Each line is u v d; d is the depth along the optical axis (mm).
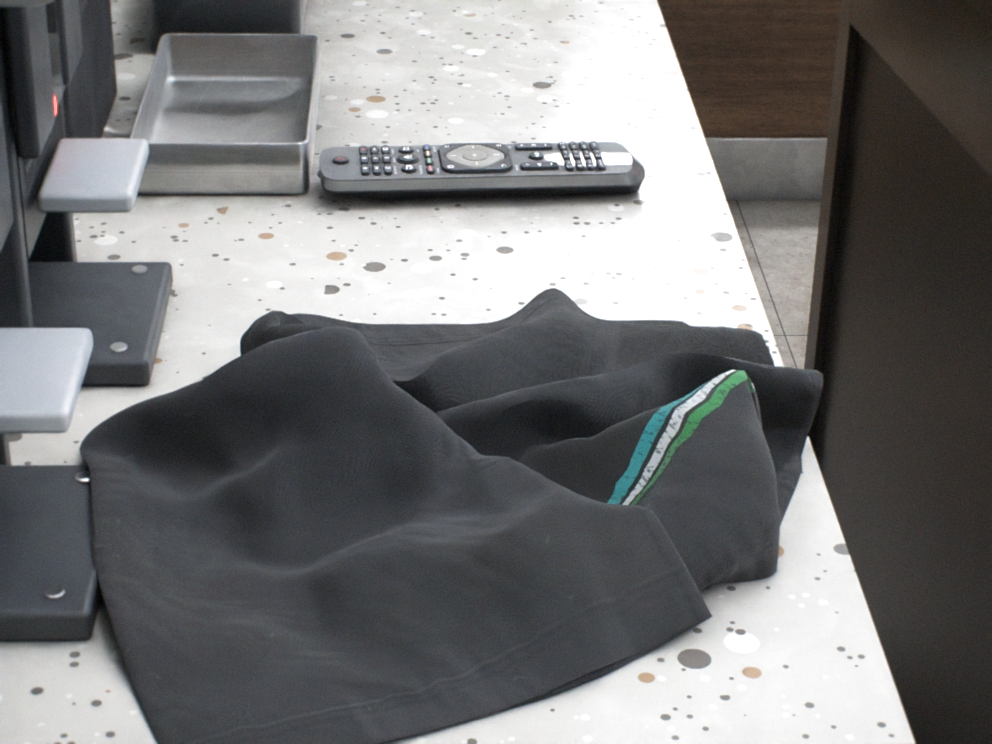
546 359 922
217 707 730
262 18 1332
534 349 922
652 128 1243
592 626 760
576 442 850
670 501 794
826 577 816
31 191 918
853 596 804
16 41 848
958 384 1754
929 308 1815
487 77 1316
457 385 904
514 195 1147
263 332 884
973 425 1724
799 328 2990
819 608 797
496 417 861
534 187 1130
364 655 759
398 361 959
